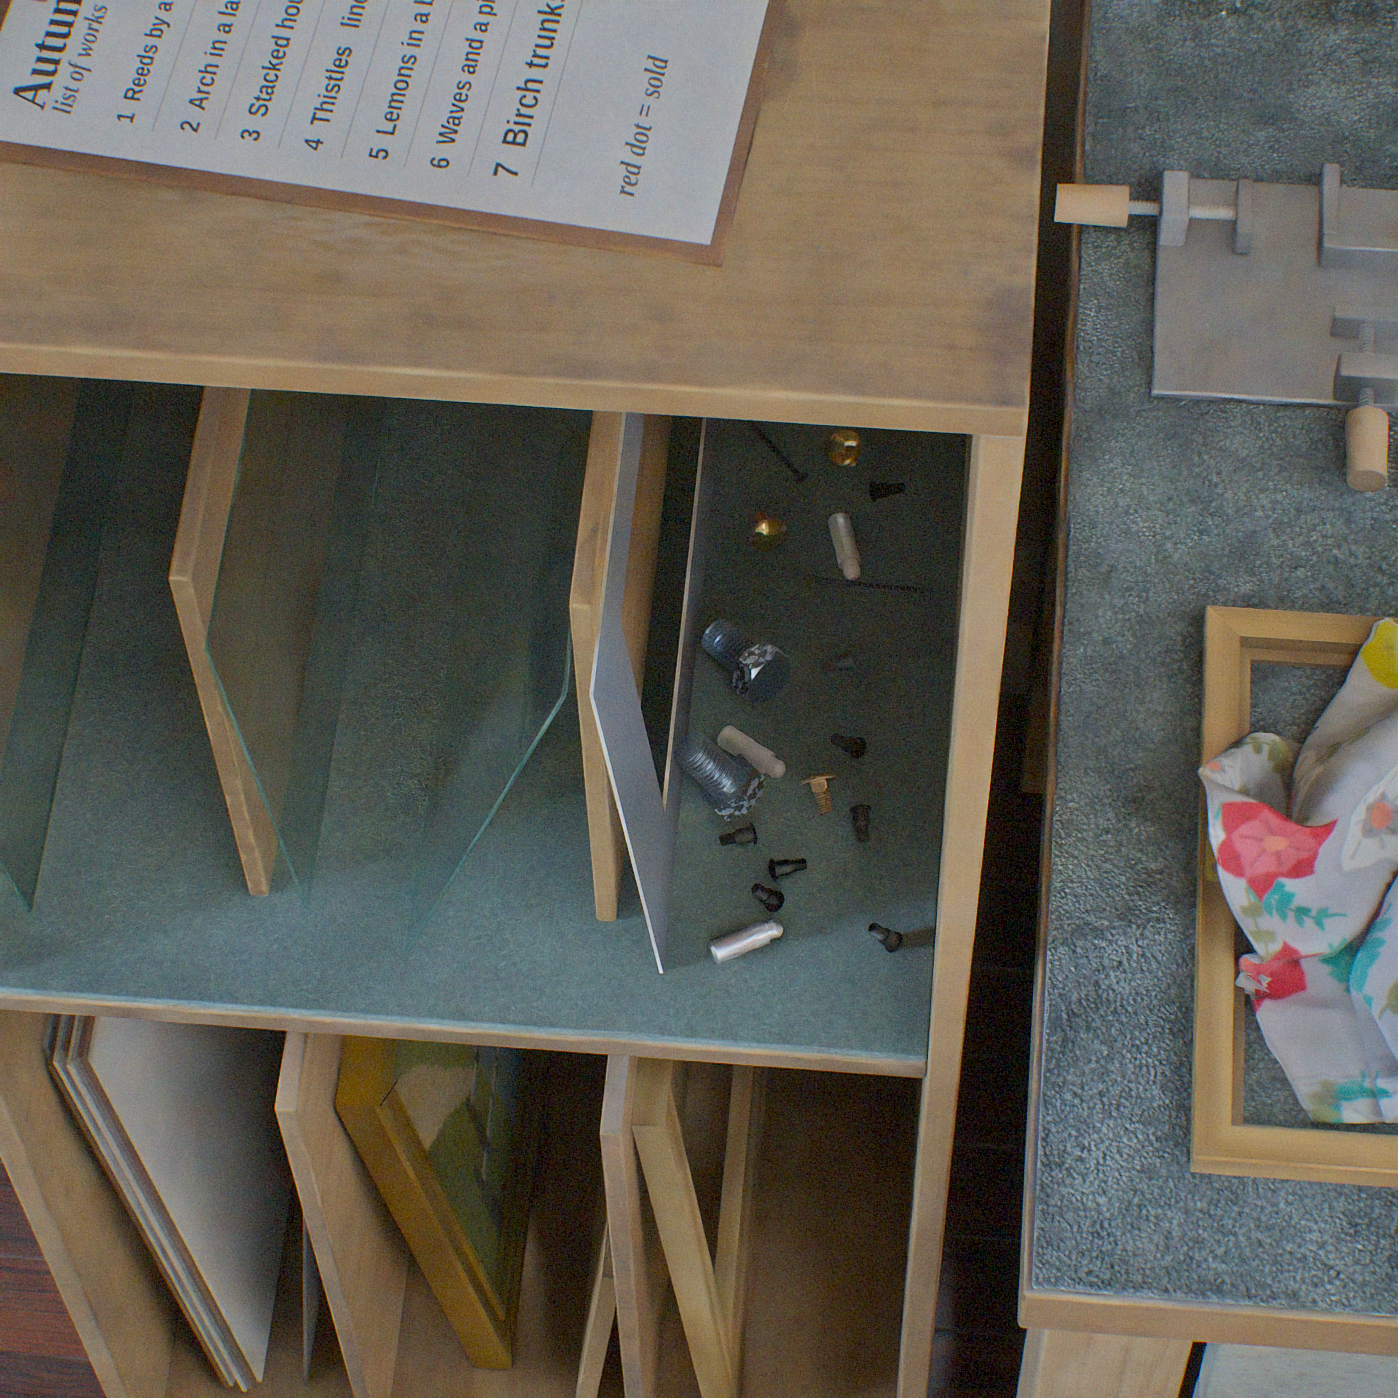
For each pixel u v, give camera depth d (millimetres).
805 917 1812
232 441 1647
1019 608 2653
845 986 1793
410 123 1374
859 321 1330
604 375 1320
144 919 1819
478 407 1966
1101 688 1759
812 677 1879
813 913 1813
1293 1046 1662
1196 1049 1647
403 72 1387
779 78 1386
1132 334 1861
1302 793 1689
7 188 1367
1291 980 1678
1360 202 1892
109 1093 2030
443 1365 2411
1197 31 1957
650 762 1743
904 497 1932
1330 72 1942
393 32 1396
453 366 1324
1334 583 1786
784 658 1858
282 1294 2437
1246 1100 1653
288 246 1352
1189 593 1785
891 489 1927
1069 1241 1621
